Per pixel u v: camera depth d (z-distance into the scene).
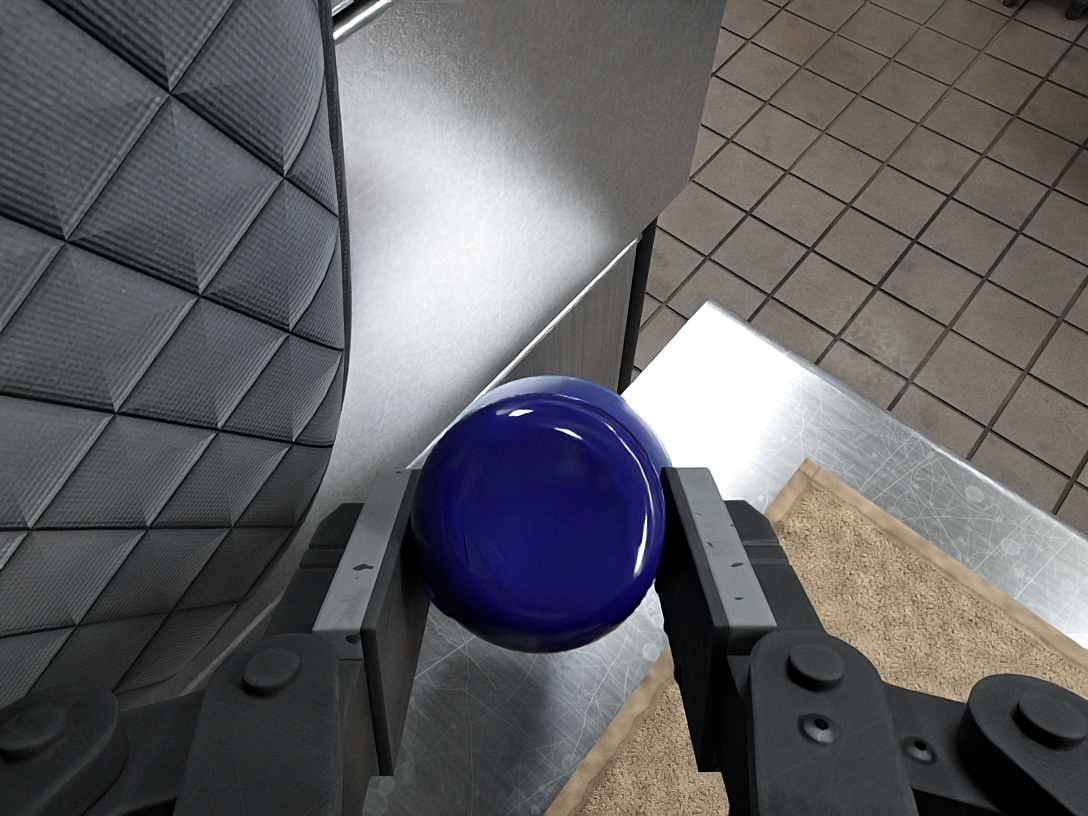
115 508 0.130
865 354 1.437
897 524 0.353
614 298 0.417
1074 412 1.367
